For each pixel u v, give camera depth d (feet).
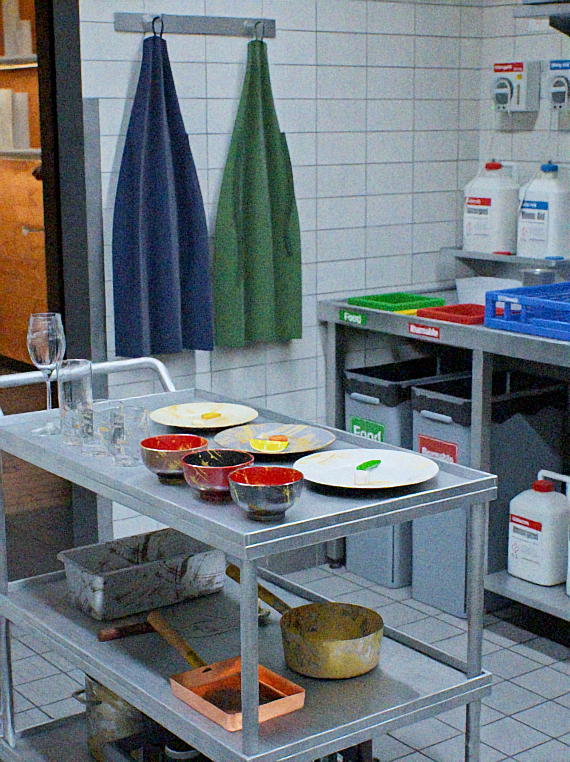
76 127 11.820
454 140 14.404
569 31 11.838
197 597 8.522
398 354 14.401
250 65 12.462
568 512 12.006
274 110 12.649
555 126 13.728
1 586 8.510
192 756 7.785
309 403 13.758
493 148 14.475
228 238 12.510
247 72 12.405
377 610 12.914
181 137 12.070
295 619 7.652
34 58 21.518
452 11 14.097
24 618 8.141
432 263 14.492
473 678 7.131
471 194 13.922
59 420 8.575
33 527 15.594
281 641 7.800
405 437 13.216
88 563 8.513
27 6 23.003
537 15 11.608
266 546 6.112
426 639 12.192
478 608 7.102
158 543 8.818
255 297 12.869
